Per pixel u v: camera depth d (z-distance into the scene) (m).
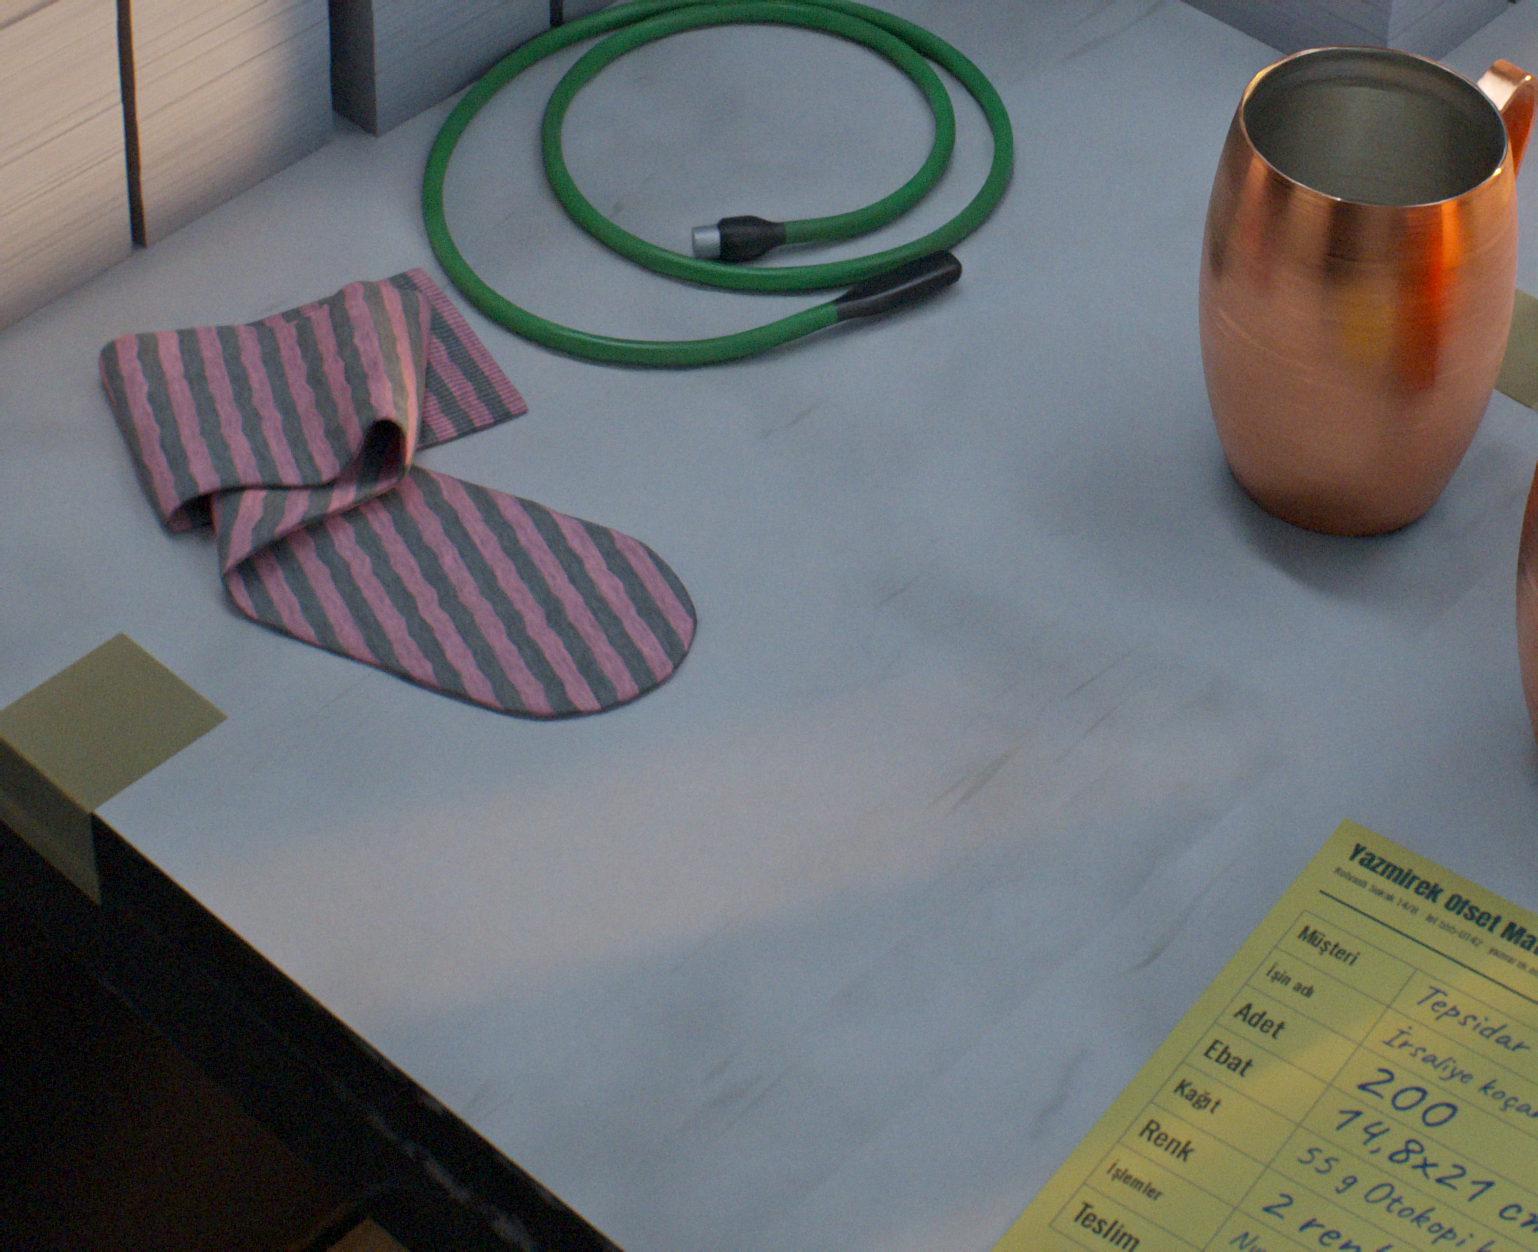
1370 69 1.093
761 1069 0.901
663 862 0.957
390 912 0.934
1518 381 1.155
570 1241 0.864
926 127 1.247
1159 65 1.290
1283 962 0.944
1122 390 1.138
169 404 1.071
